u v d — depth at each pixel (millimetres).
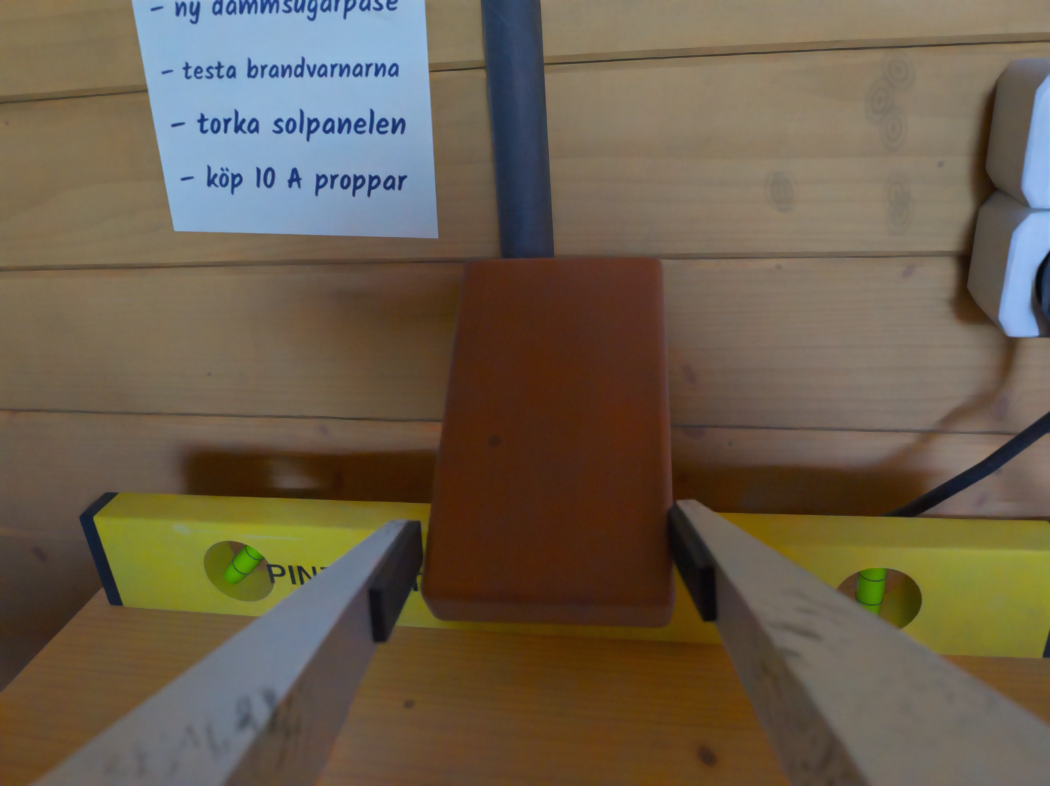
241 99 406
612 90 375
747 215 388
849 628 76
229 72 401
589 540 128
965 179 364
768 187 381
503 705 316
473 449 139
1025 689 303
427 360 451
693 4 354
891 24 344
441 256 424
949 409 410
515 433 140
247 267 450
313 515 353
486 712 313
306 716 77
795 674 68
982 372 399
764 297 403
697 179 385
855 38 348
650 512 130
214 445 501
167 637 363
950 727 57
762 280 400
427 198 411
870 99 357
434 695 323
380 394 465
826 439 429
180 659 350
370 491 495
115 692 334
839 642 73
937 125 357
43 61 416
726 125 373
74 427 515
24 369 503
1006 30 337
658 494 131
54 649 360
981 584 306
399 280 433
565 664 333
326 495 502
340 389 468
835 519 325
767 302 404
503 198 372
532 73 348
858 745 56
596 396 143
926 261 384
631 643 342
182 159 425
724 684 318
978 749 54
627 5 359
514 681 327
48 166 441
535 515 132
